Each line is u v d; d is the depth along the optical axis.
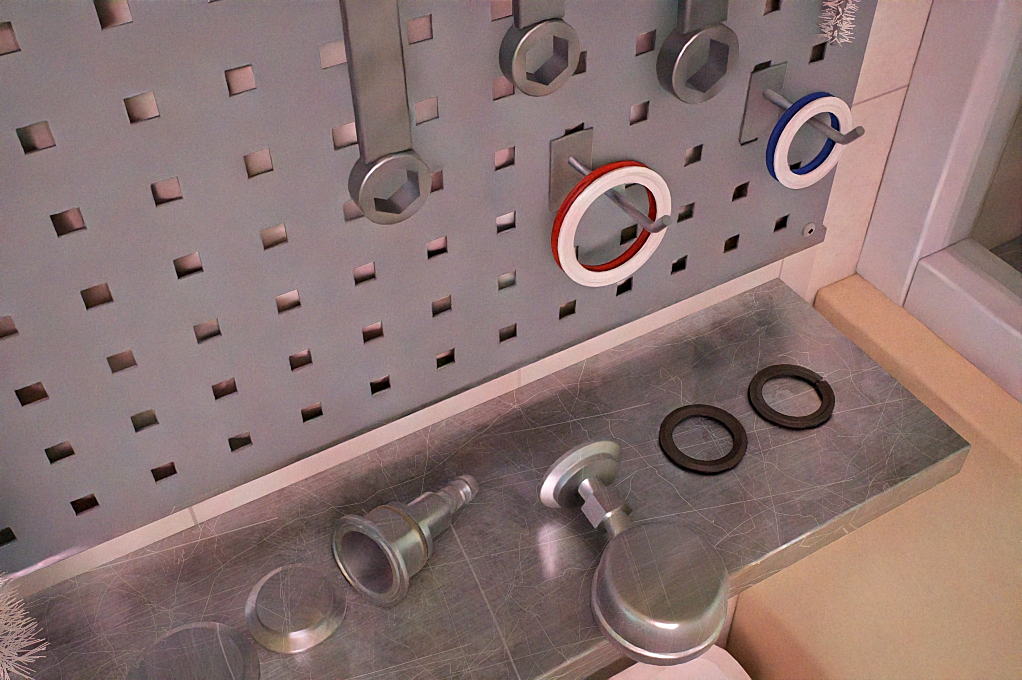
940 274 0.681
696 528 0.560
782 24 0.531
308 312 0.491
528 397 0.629
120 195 0.406
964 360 0.687
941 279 0.680
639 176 0.487
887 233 0.707
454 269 0.522
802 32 0.542
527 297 0.562
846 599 0.847
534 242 0.539
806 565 0.883
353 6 0.358
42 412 0.450
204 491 0.530
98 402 0.462
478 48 0.447
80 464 0.479
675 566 0.504
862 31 0.566
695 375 0.640
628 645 0.500
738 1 0.506
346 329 0.510
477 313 0.550
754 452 0.596
